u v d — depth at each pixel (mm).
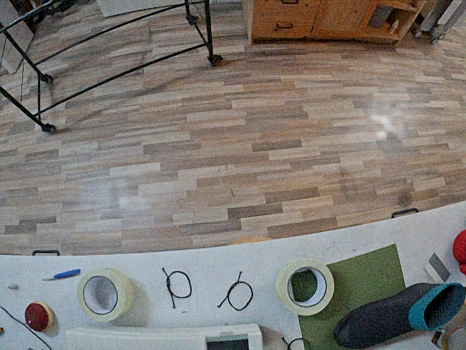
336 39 1764
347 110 1550
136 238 1260
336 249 543
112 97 1551
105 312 450
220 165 1405
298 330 483
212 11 1847
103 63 1655
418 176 1408
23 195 1313
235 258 534
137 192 1343
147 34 1753
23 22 1612
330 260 535
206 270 524
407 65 1727
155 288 507
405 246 544
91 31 1784
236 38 1739
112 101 1541
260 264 531
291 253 540
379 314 436
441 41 1887
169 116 1504
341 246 545
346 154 1444
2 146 1424
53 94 1566
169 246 1253
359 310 478
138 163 1400
